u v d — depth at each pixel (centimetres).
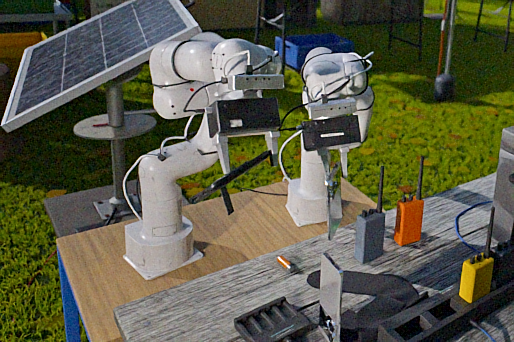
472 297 104.7
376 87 472.8
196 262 129.6
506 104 472.4
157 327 94.4
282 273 112.1
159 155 120.2
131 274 122.9
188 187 277.3
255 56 101.4
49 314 187.5
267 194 163.4
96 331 106.3
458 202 149.7
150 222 122.9
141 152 311.3
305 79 111.1
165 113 111.6
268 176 299.4
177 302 100.7
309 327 97.5
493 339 99.7
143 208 122.8
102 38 227.4
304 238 144.3
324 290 95.1
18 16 326.7
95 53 212.1
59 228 228.0
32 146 298.2
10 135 286.8
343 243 124.8
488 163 349.4
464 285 105.2
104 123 237.5
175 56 105.8
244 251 135.9
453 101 459.8
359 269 116.5
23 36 364.7
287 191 166.5
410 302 108.1
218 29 590.7
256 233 143.8
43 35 366.3
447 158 349.5
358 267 117.1
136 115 249.8
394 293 109.7
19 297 192.7
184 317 97.4
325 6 724.6
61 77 199.6
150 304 99.4
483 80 535.5
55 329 181.9
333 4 709.9
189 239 128.4
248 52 94.6
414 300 102.5
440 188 308.8
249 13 610.2
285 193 165.2
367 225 116.2
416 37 690.7
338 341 93.5
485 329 103.8
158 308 98.7
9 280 198.4
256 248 137.6
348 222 154.2
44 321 183.9
